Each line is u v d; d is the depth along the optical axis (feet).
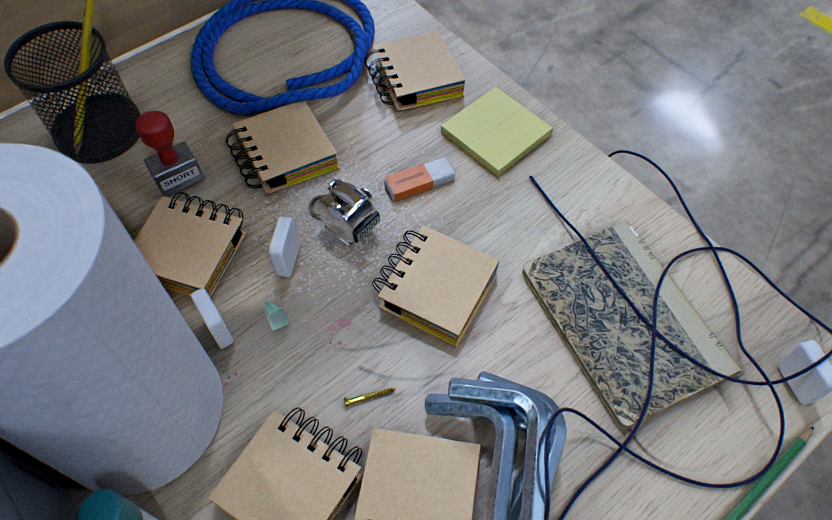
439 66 2.243
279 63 2.352
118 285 1.122
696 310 1.850
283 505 1.510
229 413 1.696
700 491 1.599
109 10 2.224
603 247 1.918
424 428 1.677
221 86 2.246
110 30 2.272
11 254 1.045
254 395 1.721
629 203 2.039
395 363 1.767
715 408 1.705
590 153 2.142
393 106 2.246
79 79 1.868
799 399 1.704
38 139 2.168
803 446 1.640
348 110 2.237
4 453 1.353
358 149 2.149
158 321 1.288
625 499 1.589
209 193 2.056
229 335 1.742
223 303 1.859
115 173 2.096
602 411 1.700
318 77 2.271
